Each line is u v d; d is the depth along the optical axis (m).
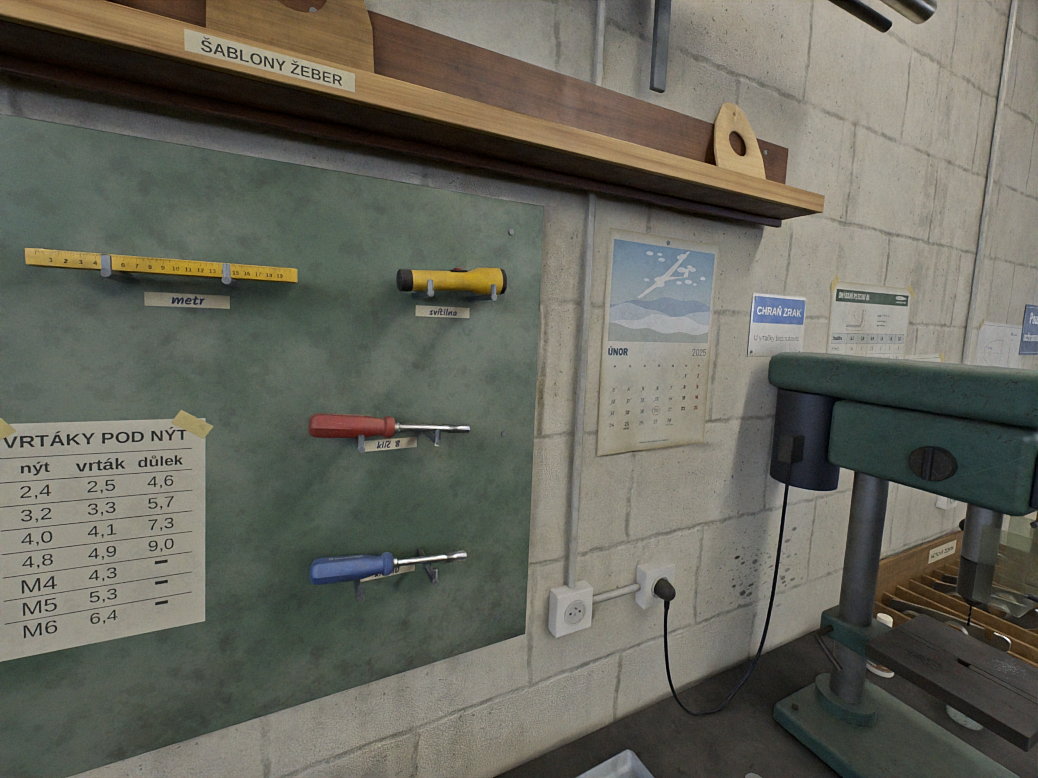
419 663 0.723
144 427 0.532
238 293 0.560
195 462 0.558
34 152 0.467
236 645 0.601
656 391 0.932
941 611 1.339
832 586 1.328
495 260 0.708
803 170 1.069
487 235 0.697
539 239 0.738
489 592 0.767
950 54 1.307
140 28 0.424
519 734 0.870
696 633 1.074
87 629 0.528
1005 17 1.430
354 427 0.582
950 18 1.286
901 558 1.436
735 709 0.996
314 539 0.631
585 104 0.743
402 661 0.710
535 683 0.875
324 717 0.698
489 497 0.748
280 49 0.475
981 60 1.391
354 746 0.725
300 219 0.581
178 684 0.576
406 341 0.659
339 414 0.585
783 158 0.974
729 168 0.865
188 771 0.622
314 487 0.624
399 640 0.704
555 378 0.821
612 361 0.872
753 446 1.095
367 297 0.628
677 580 1.025
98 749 0.545
